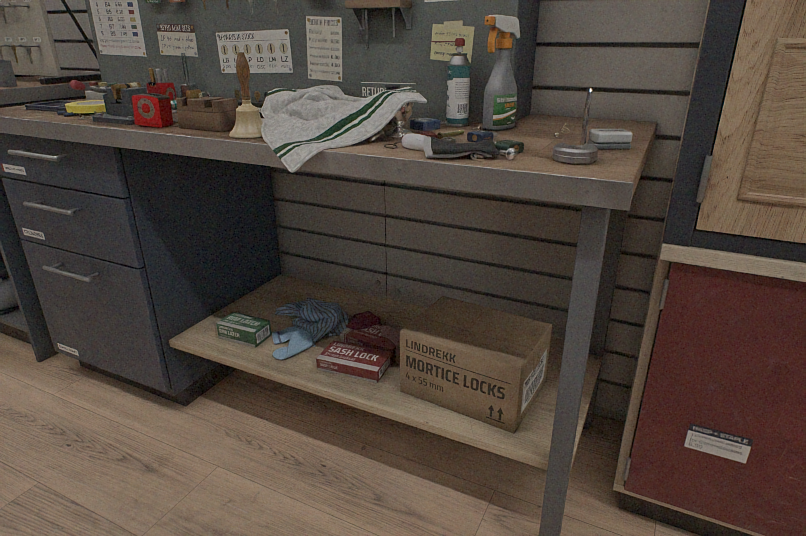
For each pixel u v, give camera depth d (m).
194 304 1.596
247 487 1.359
